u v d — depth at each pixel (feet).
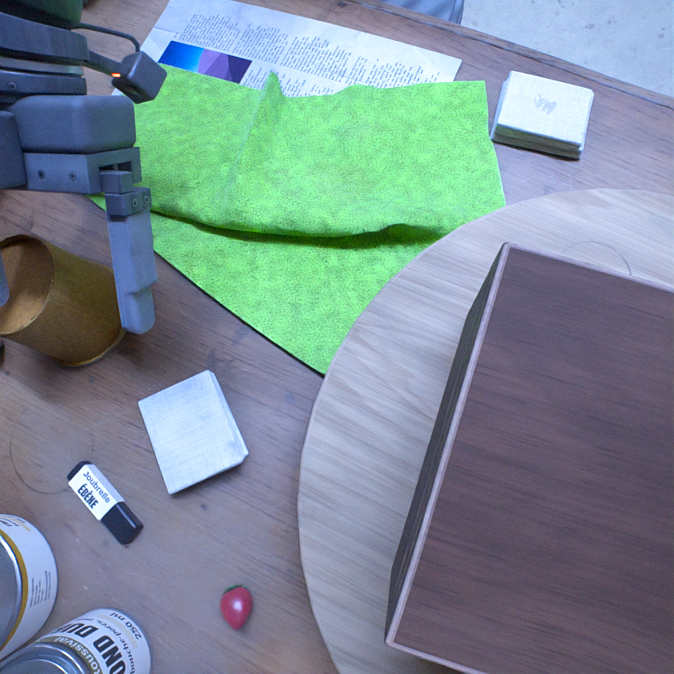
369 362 1.044
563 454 0.596
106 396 1.338
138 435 1.307
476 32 1.438
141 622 1.211
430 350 1.035
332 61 1.458
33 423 1.347
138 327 0.972
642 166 1.299
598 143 1.326
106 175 0.837
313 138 1.397
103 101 0.810
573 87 1.297
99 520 1.232
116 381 1.343
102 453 1.308
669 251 1.020
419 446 1.000
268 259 1.343
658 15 4.474
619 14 4.524
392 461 1.000
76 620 1.126
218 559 1.222
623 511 0.575
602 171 1.309
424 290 1.062
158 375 1.333
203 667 1.174
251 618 1.186
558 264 0.642
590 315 0.625
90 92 1.550
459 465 0.607
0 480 1.326
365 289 1.295
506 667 0.556
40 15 0.772
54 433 1.334
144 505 1.269
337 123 1.385
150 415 1.246
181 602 1.211
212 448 1.212
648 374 0.603
